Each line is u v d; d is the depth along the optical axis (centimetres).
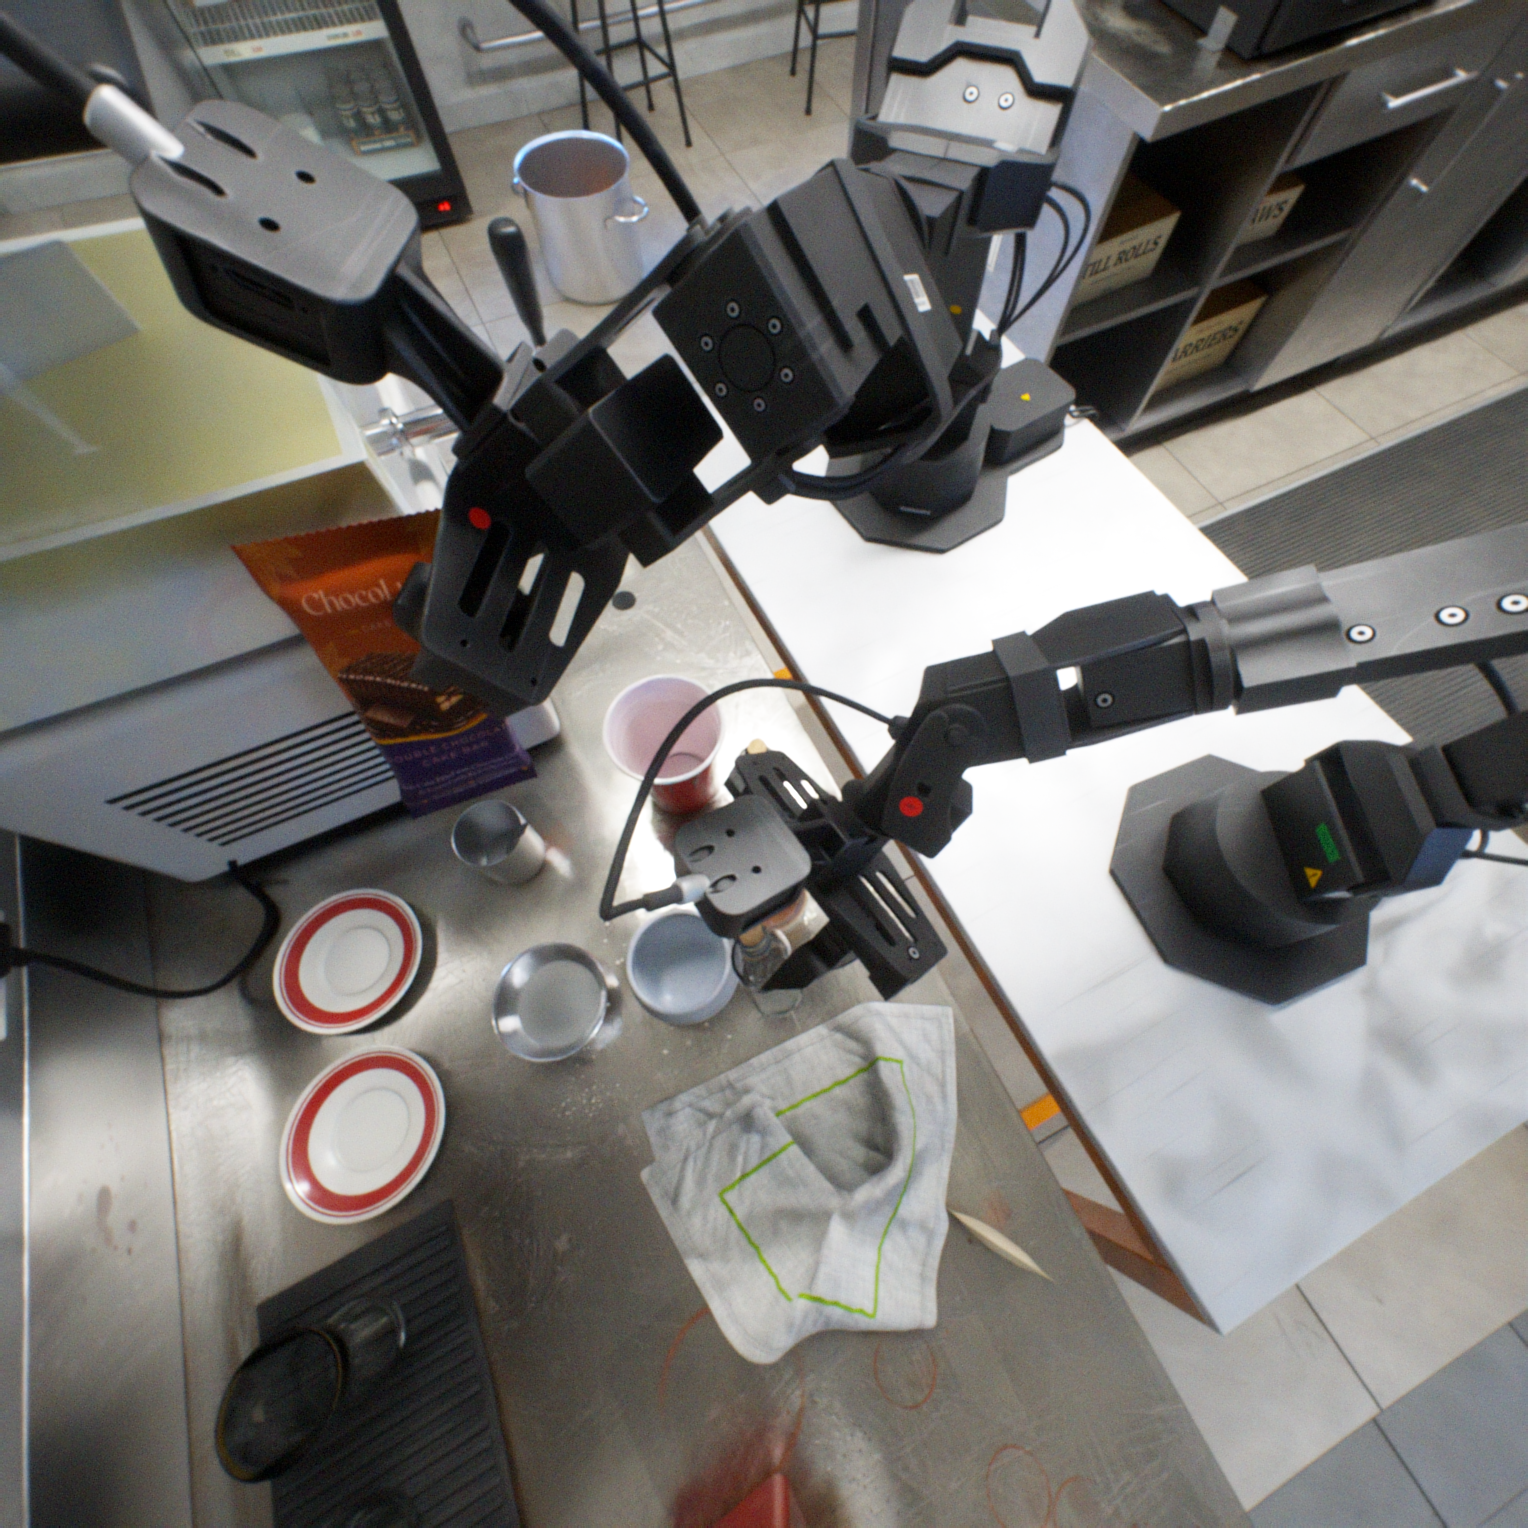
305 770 51.9
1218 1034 54.4
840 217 18.5
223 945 57.9
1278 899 50.5
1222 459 204.1
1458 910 58.5
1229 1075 53.2
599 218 208.3
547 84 272.6
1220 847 52.1
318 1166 50.5
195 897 59.5
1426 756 41.6
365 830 62.0
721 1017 55.7
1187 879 56.2
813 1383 46.4
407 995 56.3
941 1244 49.1
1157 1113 52.1
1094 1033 54.3
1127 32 120.2
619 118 15.7
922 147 32.3
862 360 18.3
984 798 62.4
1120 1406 46.2
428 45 252.4
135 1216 47.6
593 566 25.3
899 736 35.7
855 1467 44.8
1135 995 55.5
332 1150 51.2
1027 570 72.9
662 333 226.2
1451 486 199.4
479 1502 43.8
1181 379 197.0
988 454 77.0
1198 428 209.3
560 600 24.0
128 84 22.8
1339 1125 51.9
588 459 18.5
